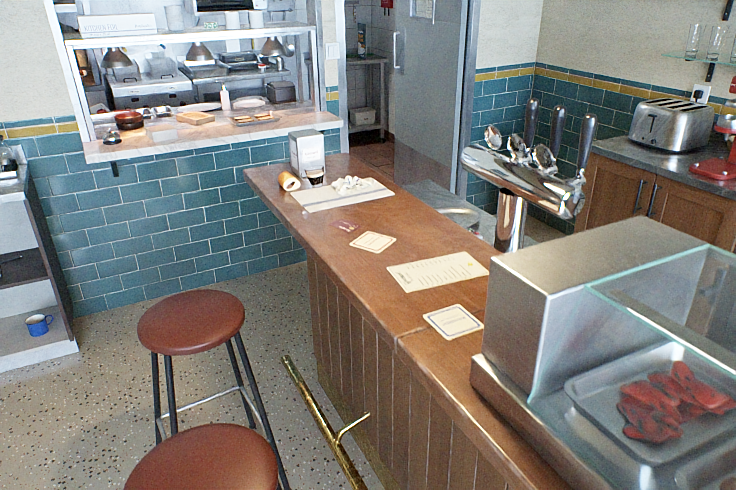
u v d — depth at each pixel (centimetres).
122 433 231.0
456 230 151.8
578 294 79.1
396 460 183.4
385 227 154.2
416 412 160.1
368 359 186.2
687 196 239.7
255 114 311.3
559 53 357.3
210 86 522.6
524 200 138.8
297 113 317.8
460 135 379.4
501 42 358.6
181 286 327.0
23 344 267.0
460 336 109.2
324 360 234.8
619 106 325.8
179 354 161.8
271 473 120.8
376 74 585.6
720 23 266.9
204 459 123.3
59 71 255.8
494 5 345.0
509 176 136.1
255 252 339.8
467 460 138.4
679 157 256.7
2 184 239.3
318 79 314.5
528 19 360.8
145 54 472.9
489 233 190.1
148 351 278.9
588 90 343.2
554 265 83.8
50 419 239.2
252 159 314.4
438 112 388.9
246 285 333.8
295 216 161.8
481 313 116.2
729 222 226.2
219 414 239.3
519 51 367.9
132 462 217.7
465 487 142.7
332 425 232.4
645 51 303.8
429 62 386.0
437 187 229.1
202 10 459.1
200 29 288.6
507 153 400.4
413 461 170.3
